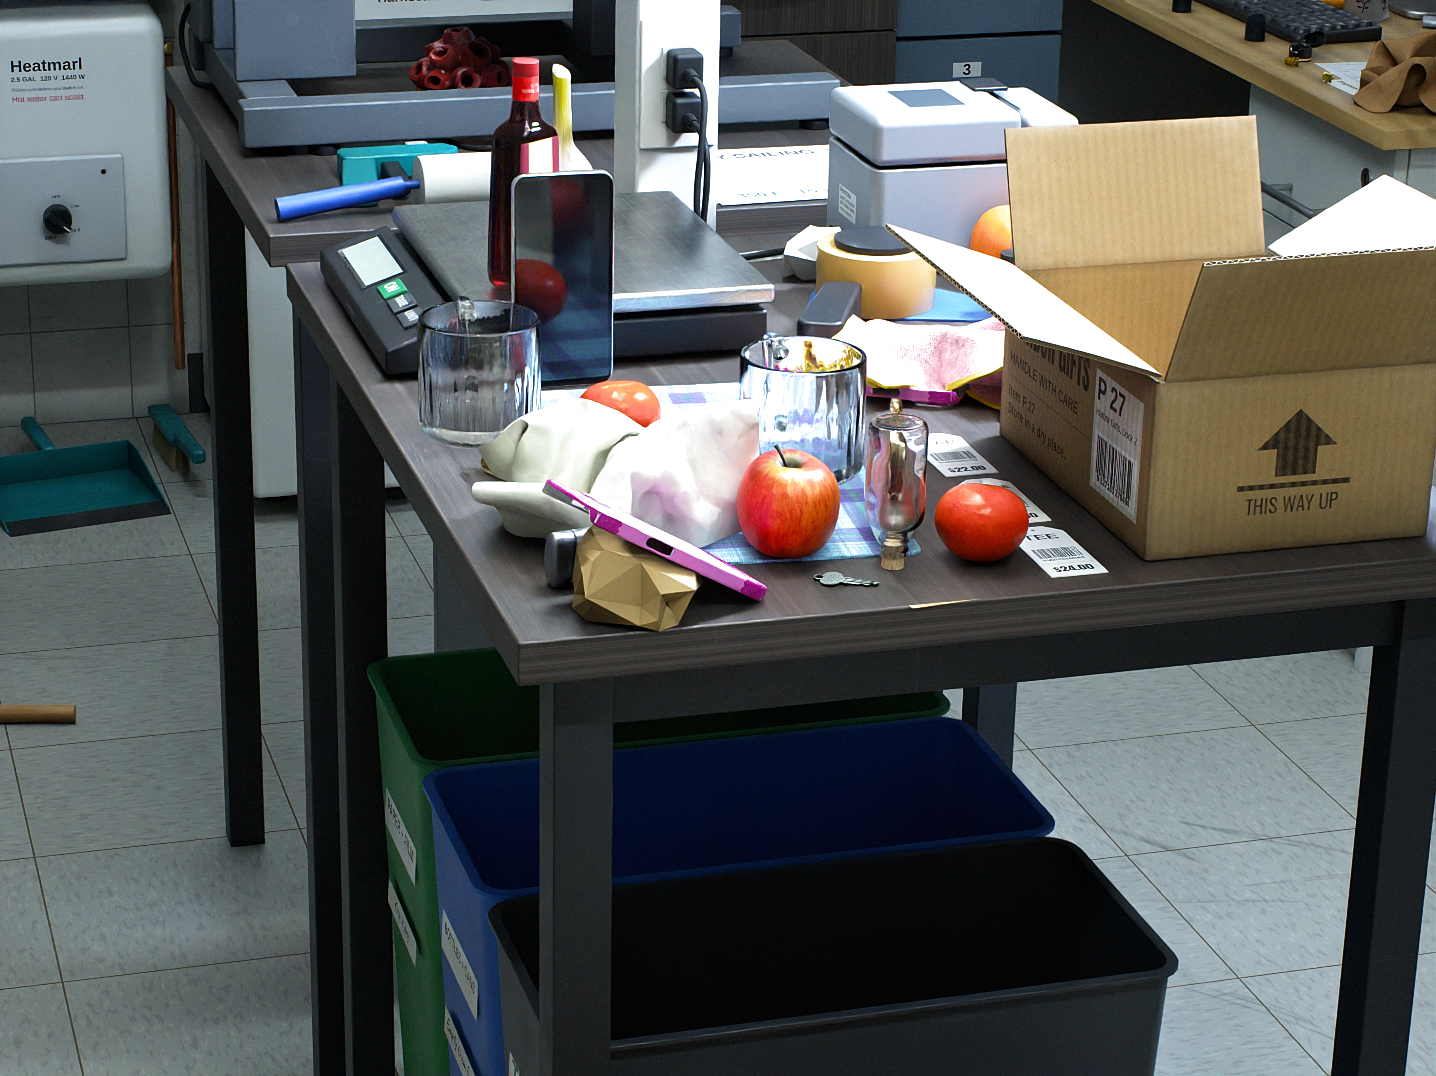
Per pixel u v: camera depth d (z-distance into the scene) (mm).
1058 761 4022
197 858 3727
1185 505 2157
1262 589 2156
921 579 2128
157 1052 3315
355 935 2957
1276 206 4379
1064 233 2369
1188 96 5454
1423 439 2192
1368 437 2179
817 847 2758
